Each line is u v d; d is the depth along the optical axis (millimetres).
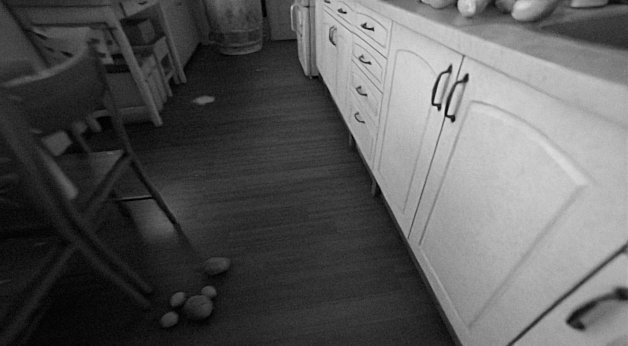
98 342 919
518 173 489
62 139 1767
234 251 1172
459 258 693
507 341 569
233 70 3028
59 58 1687
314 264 1107
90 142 1939
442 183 737
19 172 586
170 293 1036
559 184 422
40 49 1687
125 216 1357
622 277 364
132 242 1232
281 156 1705
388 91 1007
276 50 3580
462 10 647
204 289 1000
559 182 421
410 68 826
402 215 1016
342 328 914
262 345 884
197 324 944
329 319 937
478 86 559
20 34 1596
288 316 951
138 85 1883
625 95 322
